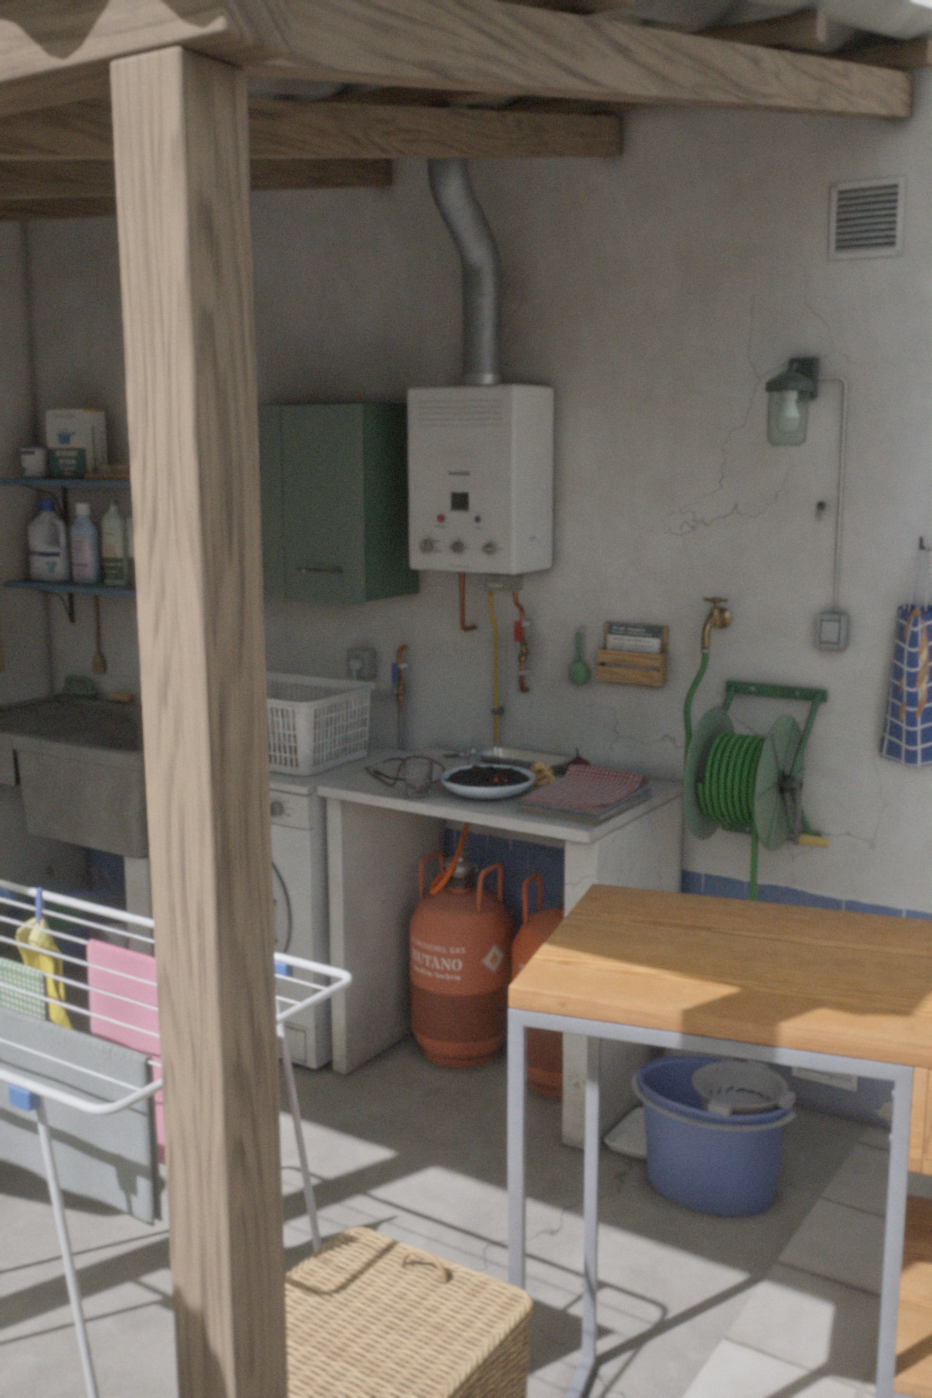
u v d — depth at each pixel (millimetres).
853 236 3178
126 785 4025
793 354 3303
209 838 1298
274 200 4095
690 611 3561
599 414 3615
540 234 3625
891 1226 1843
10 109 1388
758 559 3435
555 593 3776
